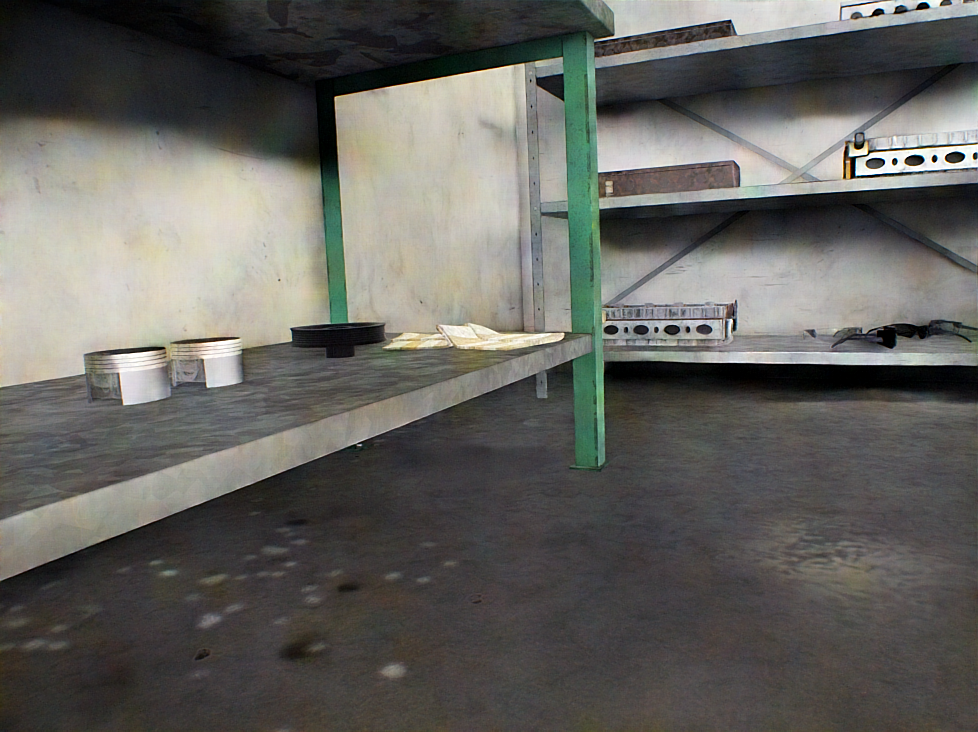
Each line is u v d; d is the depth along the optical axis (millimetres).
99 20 1155
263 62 1430
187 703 677
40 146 1072
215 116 1389
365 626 822
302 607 876
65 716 658
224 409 725
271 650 774
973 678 656
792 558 957
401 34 1306
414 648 769
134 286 1232
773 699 646
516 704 660
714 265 2496
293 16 1186
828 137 2294
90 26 1141
